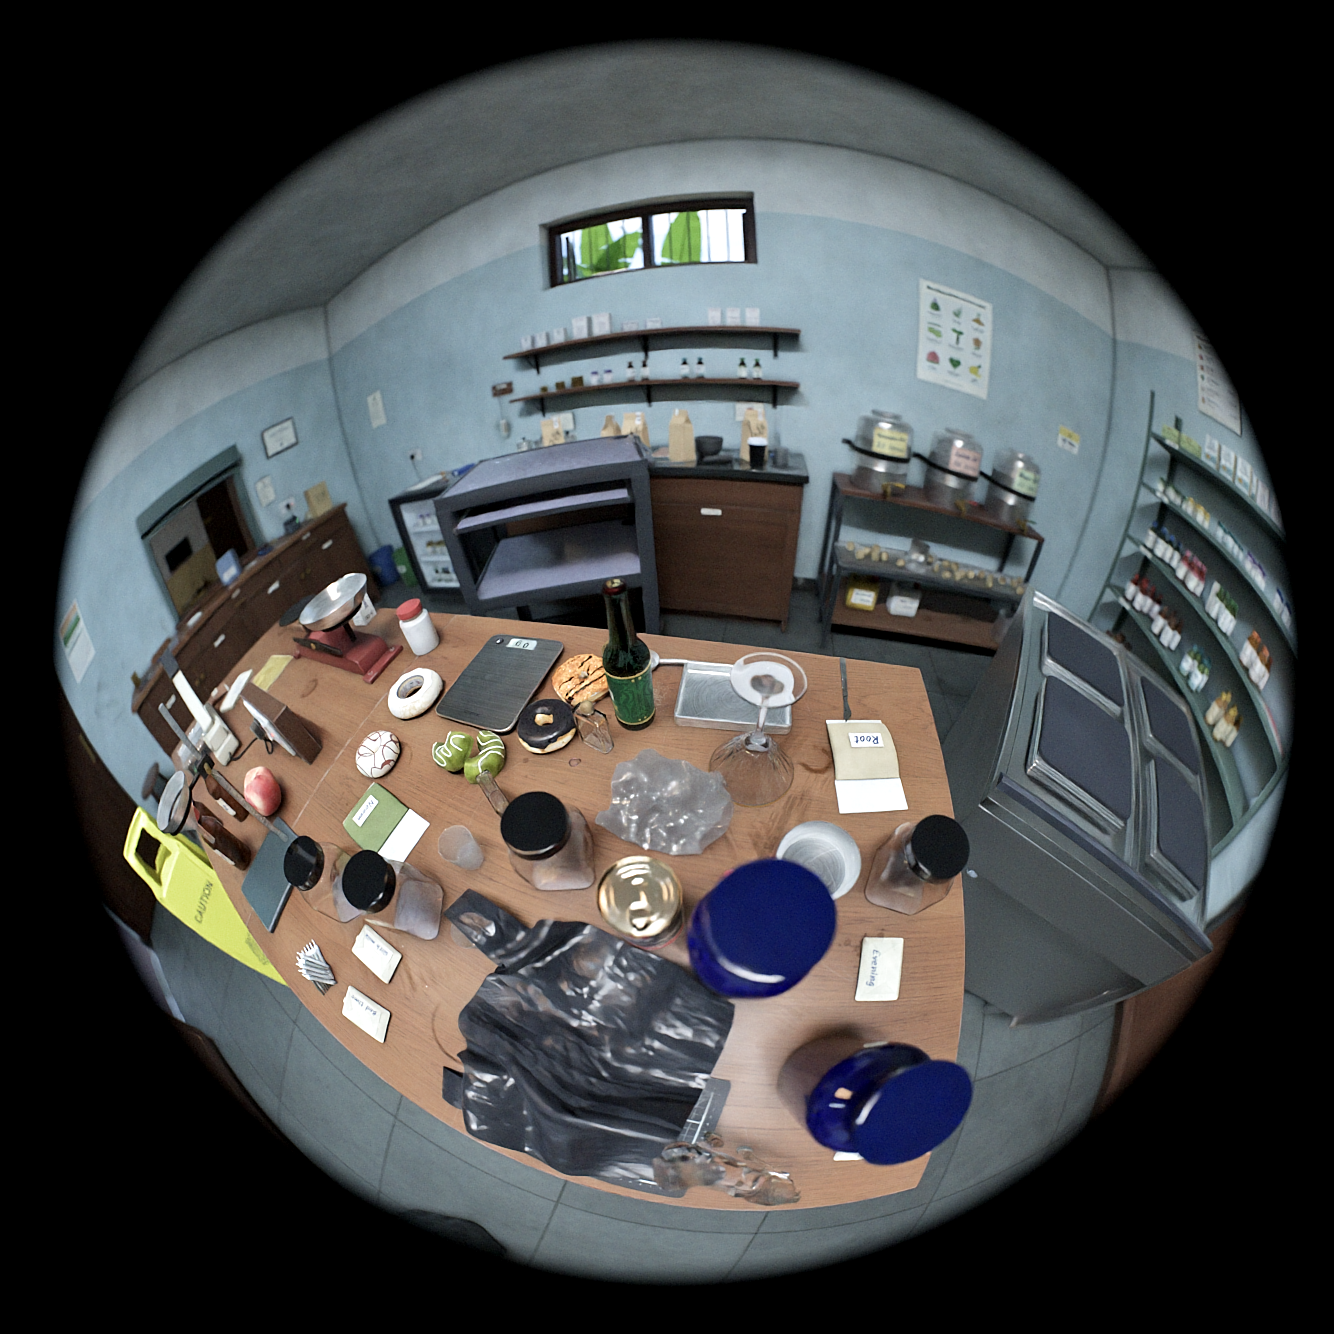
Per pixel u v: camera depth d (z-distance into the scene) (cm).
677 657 68.4
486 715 57.2
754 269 122.4
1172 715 39.0
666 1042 24.6
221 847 26.4
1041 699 54.0
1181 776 29.2
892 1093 9.5
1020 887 38.9
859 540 210.0
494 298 146.7
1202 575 41.8
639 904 28.7
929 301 105.7
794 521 166.9
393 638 78.0
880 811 44.1
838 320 131.3
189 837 83.9
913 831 31.1
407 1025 22.9
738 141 59.6
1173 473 51.4
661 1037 25.0
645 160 76.4
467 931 30.7
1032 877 36.6
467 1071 18.7
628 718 54.5
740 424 183.9
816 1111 12.2
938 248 80.0
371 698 63.1
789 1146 14.5
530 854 31.8
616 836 44.3
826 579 197.4
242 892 26.7
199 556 334.4
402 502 195.2
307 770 49.0
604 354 169.4
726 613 210.1
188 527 284.1
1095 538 134.8
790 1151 13.9
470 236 111.7
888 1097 9.3
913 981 27.1
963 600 203.8
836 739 51.4
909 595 181.8
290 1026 42.5
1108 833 31.0
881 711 56.7
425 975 28.6
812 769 50.0
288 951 24.0
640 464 104.0
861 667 64.4
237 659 138.5
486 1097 16.9
